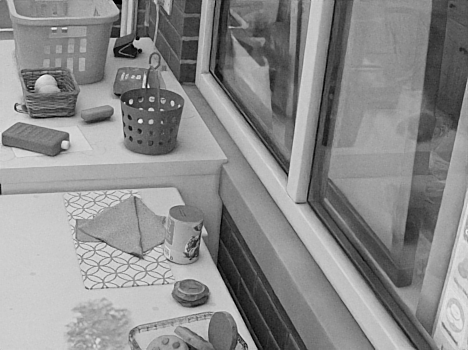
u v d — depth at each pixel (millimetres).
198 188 2189
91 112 2272
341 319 1606
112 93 2506
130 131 2129
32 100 2248
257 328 2010
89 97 2461
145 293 1704
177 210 1814
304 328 1668
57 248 1820
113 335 1566
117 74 2532
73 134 2216
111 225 1911
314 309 1629
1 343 1503
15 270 1724
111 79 2612
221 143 2286
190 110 2443
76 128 2252
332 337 1551
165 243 1825
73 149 2133
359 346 1533
